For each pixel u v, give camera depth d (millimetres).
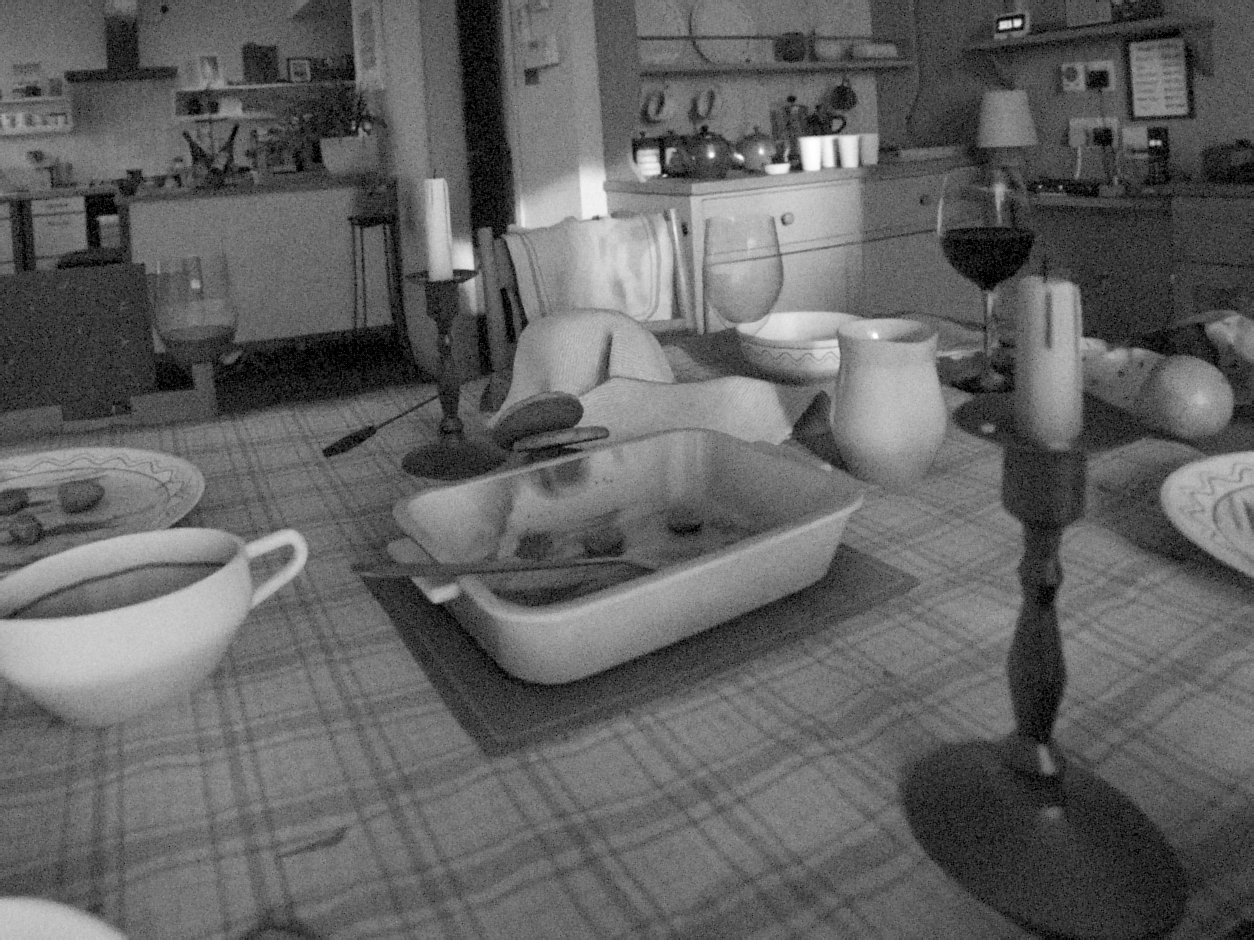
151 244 3866
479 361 3823
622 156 2447
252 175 4035
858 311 2325
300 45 6867
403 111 4088
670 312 1421
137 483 719
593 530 582
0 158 6070
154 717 401
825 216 2308
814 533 468
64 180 6231
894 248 2378
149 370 1153
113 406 1121
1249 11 1816
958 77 2661
